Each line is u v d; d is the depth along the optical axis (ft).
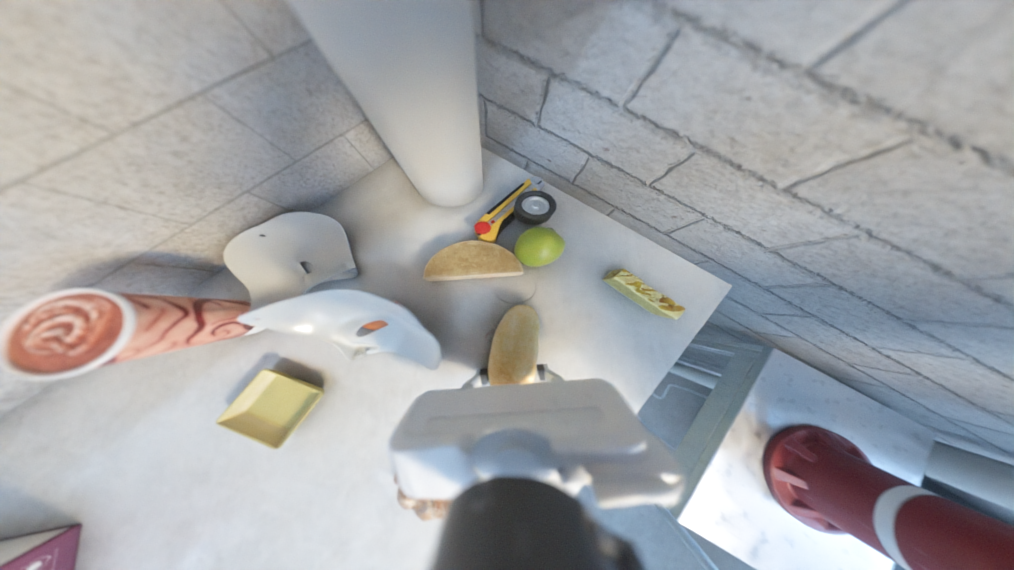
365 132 0.827
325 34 0.350
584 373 0.828
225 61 0.484
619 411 0.462
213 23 0.439
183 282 0.773
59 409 0.707
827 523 1.007
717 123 0.594
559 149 0.976
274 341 0.792
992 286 0.583
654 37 0.517
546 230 0.730
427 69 0.400
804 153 0.553
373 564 0.661
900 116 0.431
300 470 0.706
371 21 0.320
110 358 0.461
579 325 0.870
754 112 0.537
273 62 0.534
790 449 1.070
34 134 0.398
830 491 0.931
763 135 0.565
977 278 0.586
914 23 0.349
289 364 0.777
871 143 0.480
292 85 0.589
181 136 0.520
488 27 0.692
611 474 0.360
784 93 0.485
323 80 0.626
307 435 0.729
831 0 0.368
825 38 0.401
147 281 0.695
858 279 0.762
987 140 0.403
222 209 0.690
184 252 0.706
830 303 0.916
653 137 0.715
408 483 0.409
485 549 0.224
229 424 0.677
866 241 0.649
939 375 0.940
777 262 0.880
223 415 0.677
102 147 0.457
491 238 0.874
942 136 0.425
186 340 0.573
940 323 0.743
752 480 1.066
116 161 0.482
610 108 0.708
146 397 0.728
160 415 0.719
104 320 0.468
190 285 0.798
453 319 0.847
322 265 0.837
